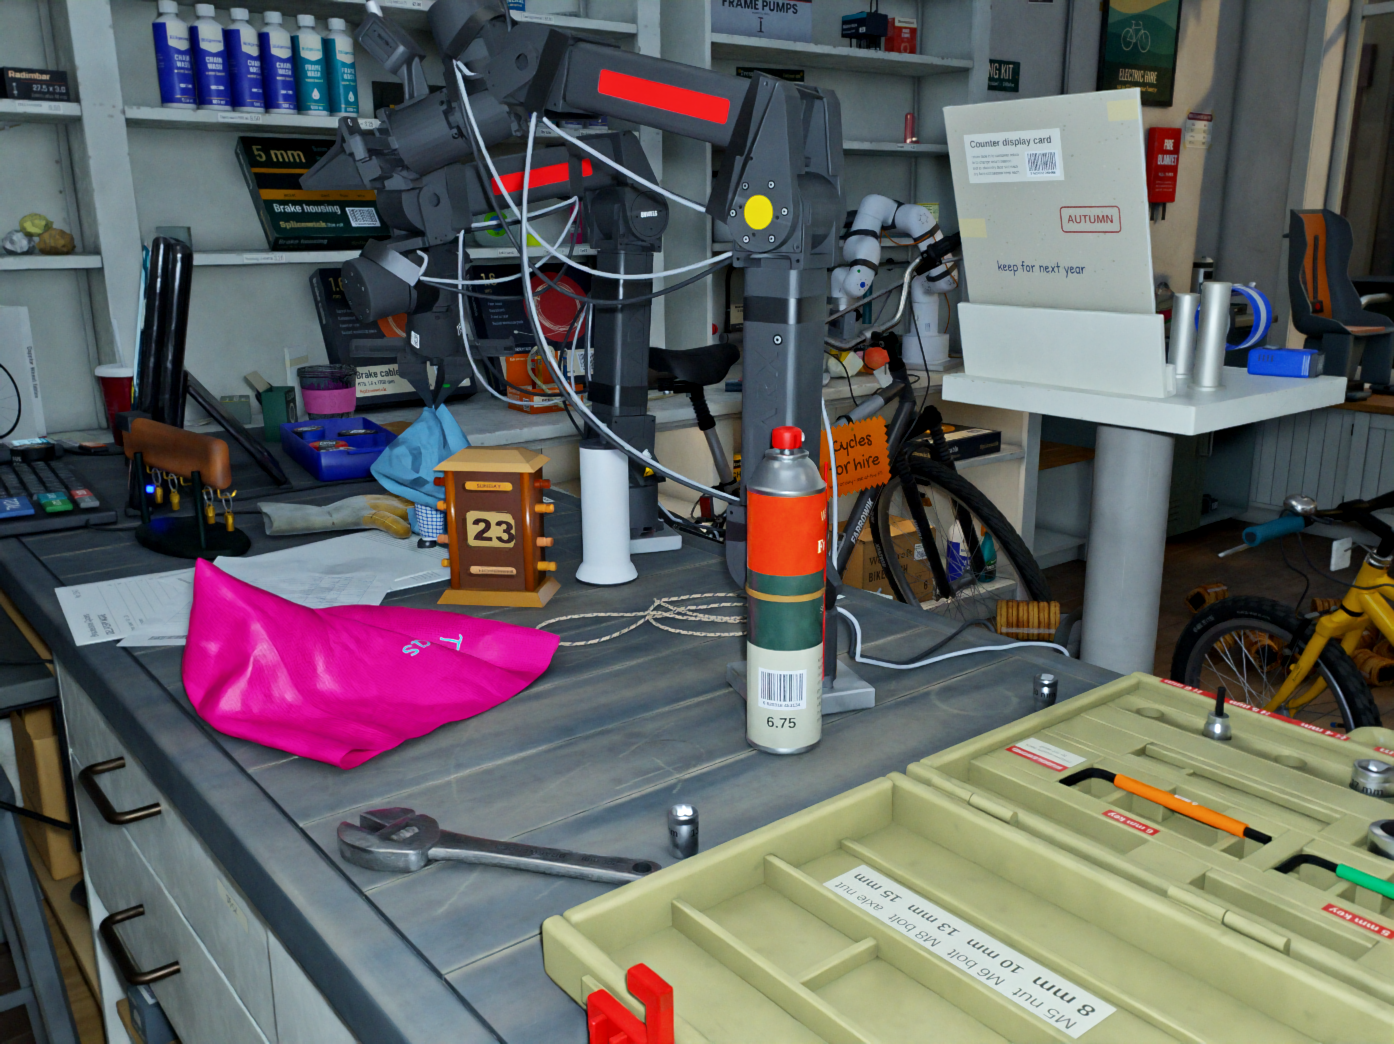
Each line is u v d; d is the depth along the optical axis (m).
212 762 0.875
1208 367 1.125
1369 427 4.554
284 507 1.521
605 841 0.760
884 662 1.013
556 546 1.437
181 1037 1.159
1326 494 4.729
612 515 1.271
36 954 1.468
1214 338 1.118
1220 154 5.181
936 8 3.857
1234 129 5.188
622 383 1.359
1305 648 2.280
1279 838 0.703
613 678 1.027
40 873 1.874
